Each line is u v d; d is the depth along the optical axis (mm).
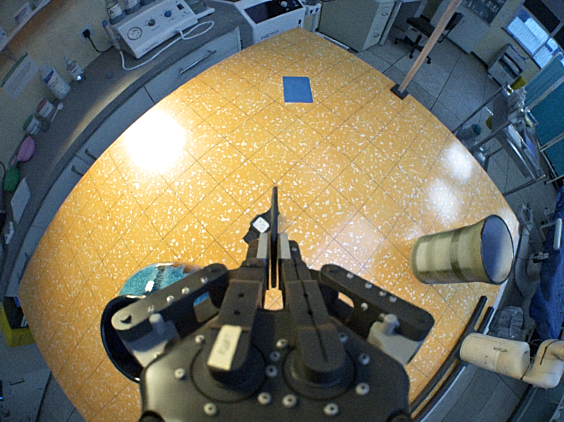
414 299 455
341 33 1798
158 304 69
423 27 1573
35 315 333
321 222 490
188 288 81
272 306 436
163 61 595
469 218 525
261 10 773
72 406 729
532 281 1294
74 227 437
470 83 2089
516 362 202
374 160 544
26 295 343
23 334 568
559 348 102
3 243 336
